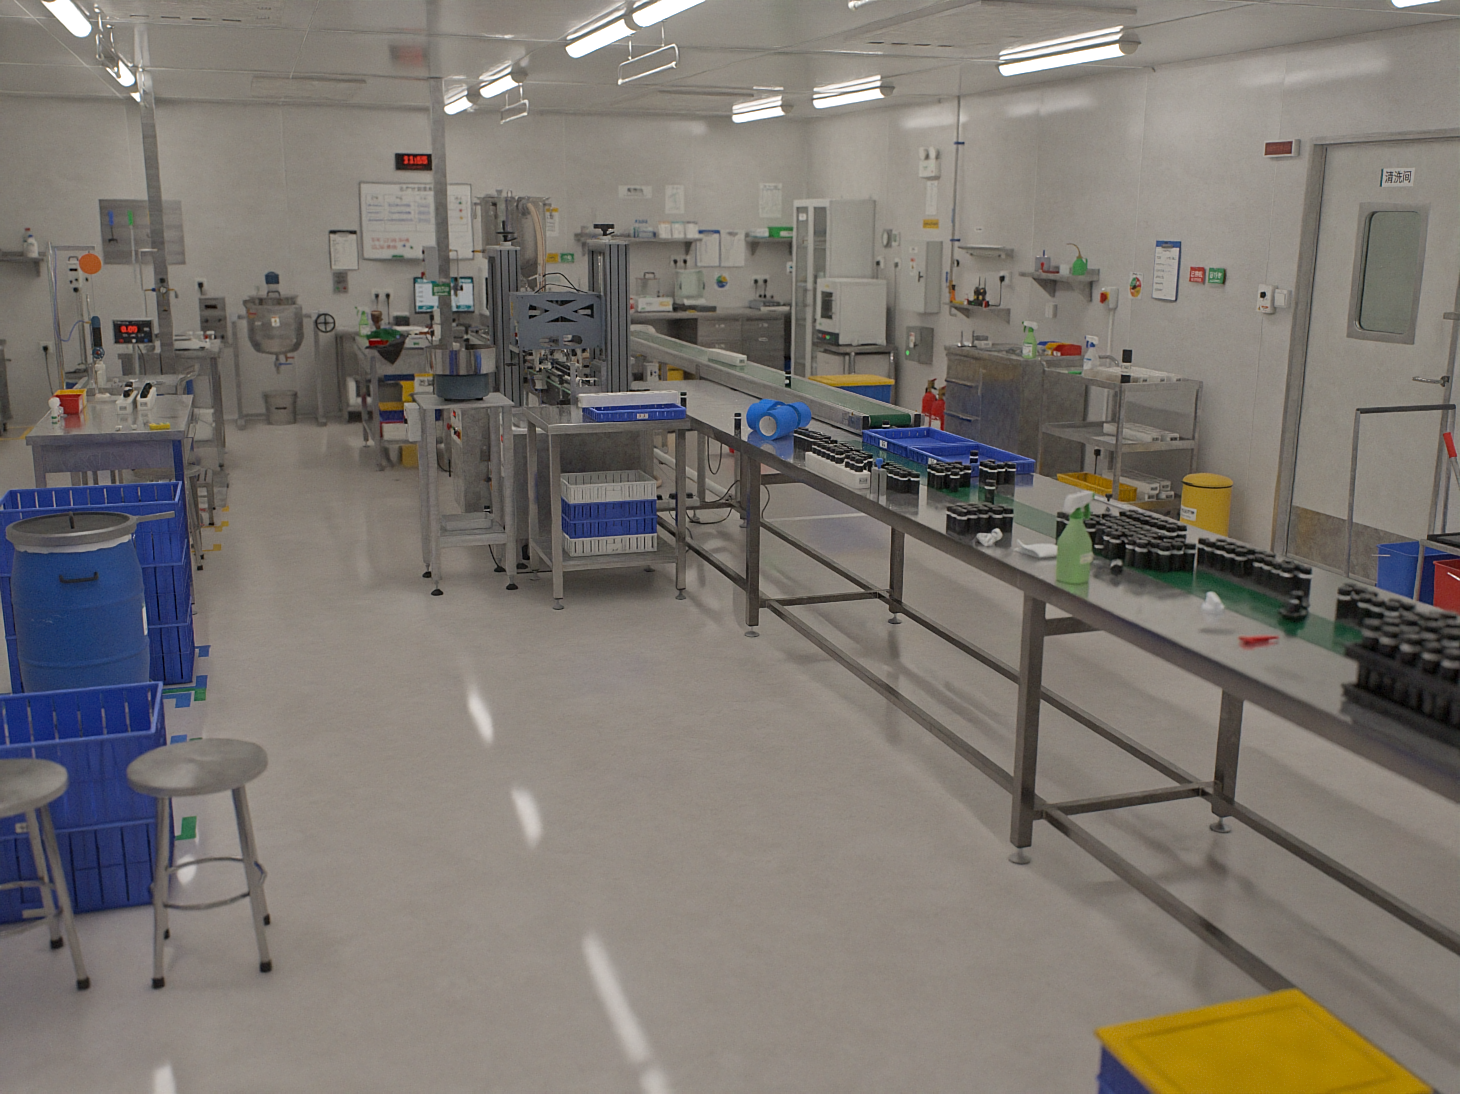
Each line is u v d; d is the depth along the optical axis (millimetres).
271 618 6020
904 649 5657
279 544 7345
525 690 5141
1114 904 3580
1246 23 6074
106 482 8962
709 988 3179
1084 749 4615
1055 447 8692
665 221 12362
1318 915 3531
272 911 3512
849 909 3544
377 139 11601
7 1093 2784
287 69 8408
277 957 3297
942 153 10317
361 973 3231
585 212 12272
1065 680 5296
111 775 3443
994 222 9670
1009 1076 2863
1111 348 8442
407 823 4021
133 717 3803
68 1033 2988
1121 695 5136
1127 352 7407
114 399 6697
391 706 4966
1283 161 6953
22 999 3114
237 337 11196
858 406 5988
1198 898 3615
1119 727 4815
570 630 5880
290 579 6654
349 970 3243
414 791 4242
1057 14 5709
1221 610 3235
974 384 9049
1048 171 8979
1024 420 8581
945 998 3146
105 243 11115
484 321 11938
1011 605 6304
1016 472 4922
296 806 4130
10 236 10907
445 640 5731
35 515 4903
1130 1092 2282
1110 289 8317
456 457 7668
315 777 4341
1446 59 5978
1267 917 3520
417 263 11916
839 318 11053
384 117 11581
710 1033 3005
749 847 3886
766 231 12610
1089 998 3150
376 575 6738
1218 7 5617
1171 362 7908
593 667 5406
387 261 11836
